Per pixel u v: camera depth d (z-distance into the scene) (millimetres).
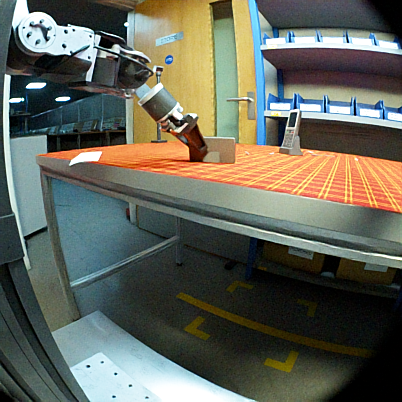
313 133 1325
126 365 317
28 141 1627
